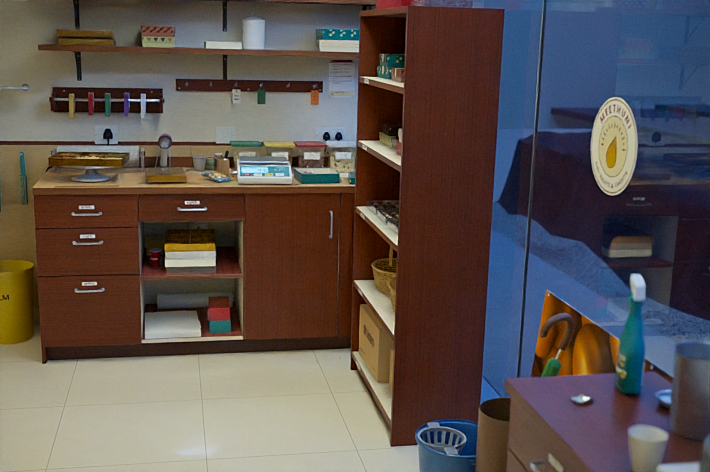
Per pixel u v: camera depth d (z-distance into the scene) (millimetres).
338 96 5169
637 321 2118
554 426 1940
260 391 4256
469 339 3678
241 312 4764
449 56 3405
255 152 4934
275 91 5079
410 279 3572
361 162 4330
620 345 2147
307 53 4817
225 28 4966
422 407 3705
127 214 4427
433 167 3489
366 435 3818
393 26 4216
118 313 4526
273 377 4433
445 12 3366
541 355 3181
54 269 4419
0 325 4759
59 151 4656
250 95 5075
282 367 4569
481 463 2916
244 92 5065
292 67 5085
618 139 2656
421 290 3591
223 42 4776
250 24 4844
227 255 5004
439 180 3505
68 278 4441
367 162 4335
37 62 4825
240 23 4979
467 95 3452
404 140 3443
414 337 3630
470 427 3333
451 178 3512
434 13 3359
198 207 4486
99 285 4478
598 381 2204
